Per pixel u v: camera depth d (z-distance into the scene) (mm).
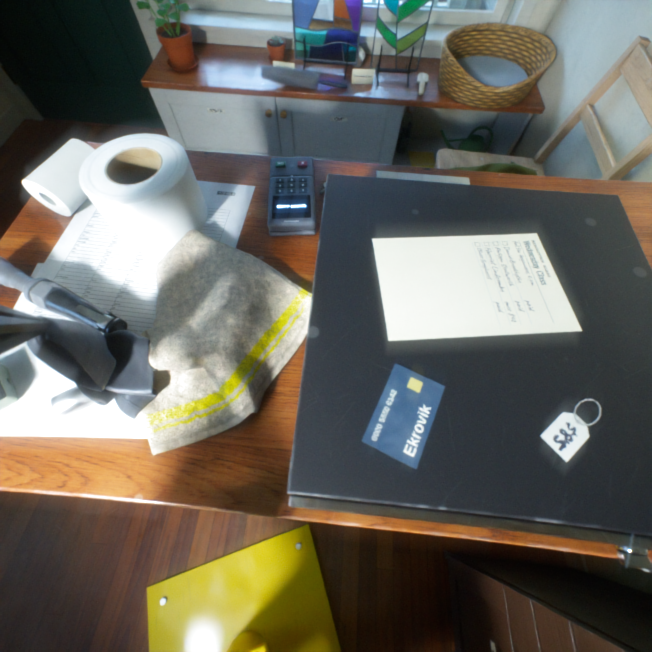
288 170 599
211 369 394
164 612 1032
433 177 636
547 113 1457
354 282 391
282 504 380
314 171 639
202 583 1064
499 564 959
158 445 394
